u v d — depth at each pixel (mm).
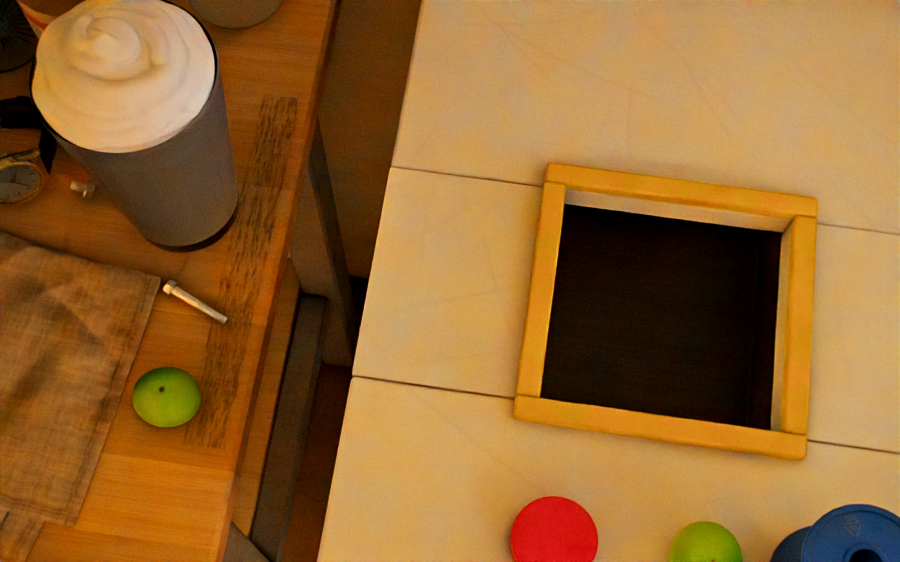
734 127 662
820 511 588
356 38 920
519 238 638
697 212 651
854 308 625
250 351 678
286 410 1172
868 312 624
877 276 631
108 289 684
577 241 962
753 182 651
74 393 665
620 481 592
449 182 650
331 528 584
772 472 594
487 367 613
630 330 935
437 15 687
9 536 640
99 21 541
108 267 686
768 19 687
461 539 582
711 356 928
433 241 638
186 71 548
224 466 655
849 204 646
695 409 913
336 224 1115
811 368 613
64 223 706
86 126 546
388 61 945
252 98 736
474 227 640
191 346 679
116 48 537
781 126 663
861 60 678
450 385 609
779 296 644
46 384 667
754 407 895
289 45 749
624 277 951
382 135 1063
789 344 610
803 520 586
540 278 622
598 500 589
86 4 564
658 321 938
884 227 641
